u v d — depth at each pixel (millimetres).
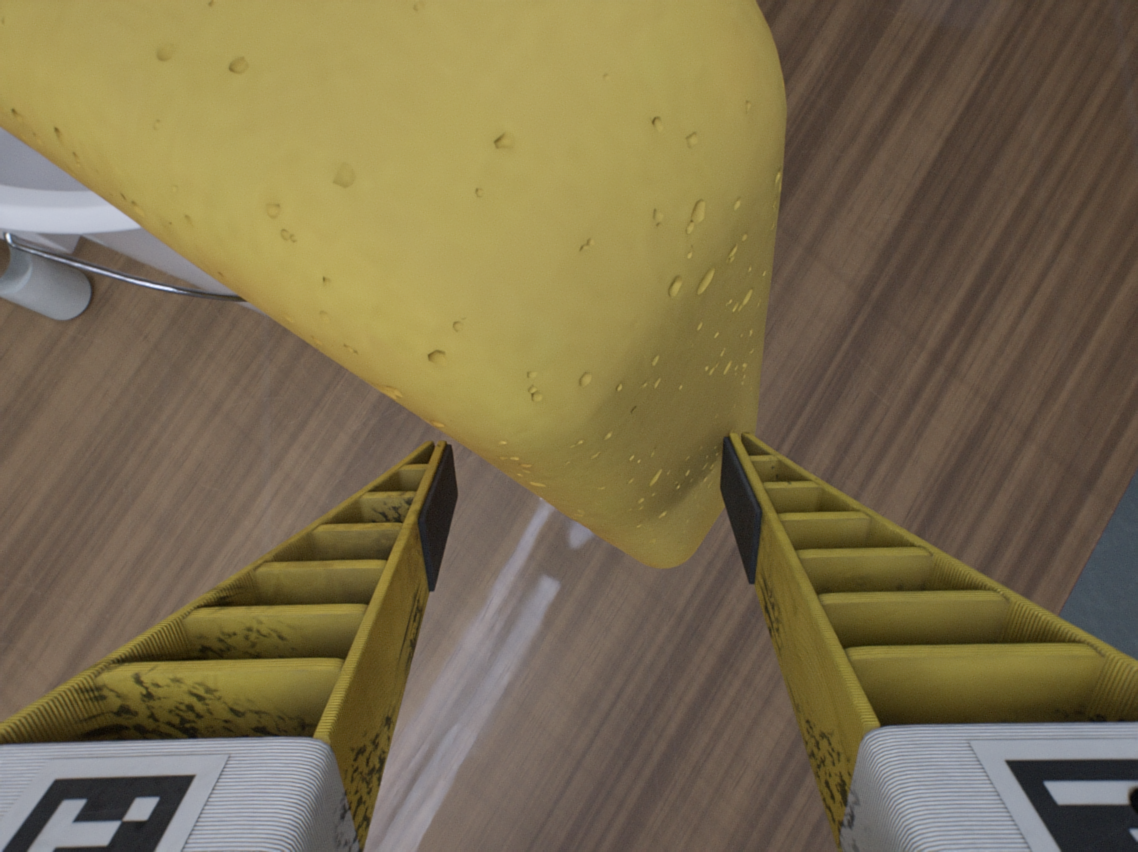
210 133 56
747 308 92
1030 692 83
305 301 55
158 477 465
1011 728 71
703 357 87
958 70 487
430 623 450
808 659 89
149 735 86
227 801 66
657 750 438
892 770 67
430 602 452
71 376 475
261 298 59
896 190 478
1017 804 63
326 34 55
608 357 63
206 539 460
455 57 53
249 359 474
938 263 471
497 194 53
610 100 55
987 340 465
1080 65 486
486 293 54
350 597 102
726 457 133
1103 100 483
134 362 475
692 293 70
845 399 462
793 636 95
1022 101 484
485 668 446
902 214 476
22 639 455
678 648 445
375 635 88
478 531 457
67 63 62
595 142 55
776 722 439
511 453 68
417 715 444
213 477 464
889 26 492
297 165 53
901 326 467
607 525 115
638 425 80
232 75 56
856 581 100
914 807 64
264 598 102
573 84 54
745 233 74
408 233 52
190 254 63
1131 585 1159
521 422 62
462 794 437
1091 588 1160
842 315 469
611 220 57
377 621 89
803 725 92
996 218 474
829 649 81
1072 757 67
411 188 52
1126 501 1176
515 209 54
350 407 468
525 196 54
